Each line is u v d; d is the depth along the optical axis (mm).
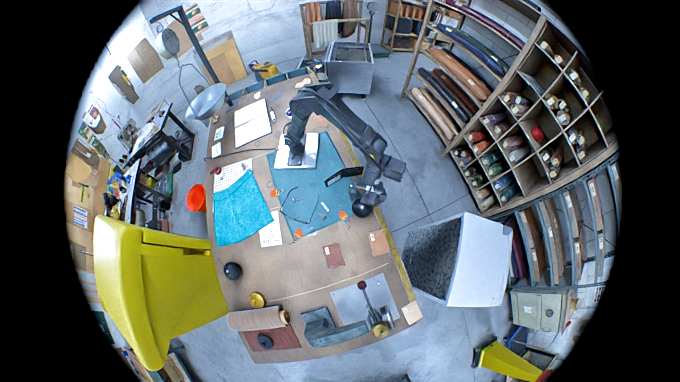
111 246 182
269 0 1278
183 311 463
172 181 1669
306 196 733
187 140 1931
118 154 1029
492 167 1194
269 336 511
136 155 1135
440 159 1800
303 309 571
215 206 708
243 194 731
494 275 593
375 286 609
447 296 593
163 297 364
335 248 659
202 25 1082
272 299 579
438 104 1795
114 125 822
